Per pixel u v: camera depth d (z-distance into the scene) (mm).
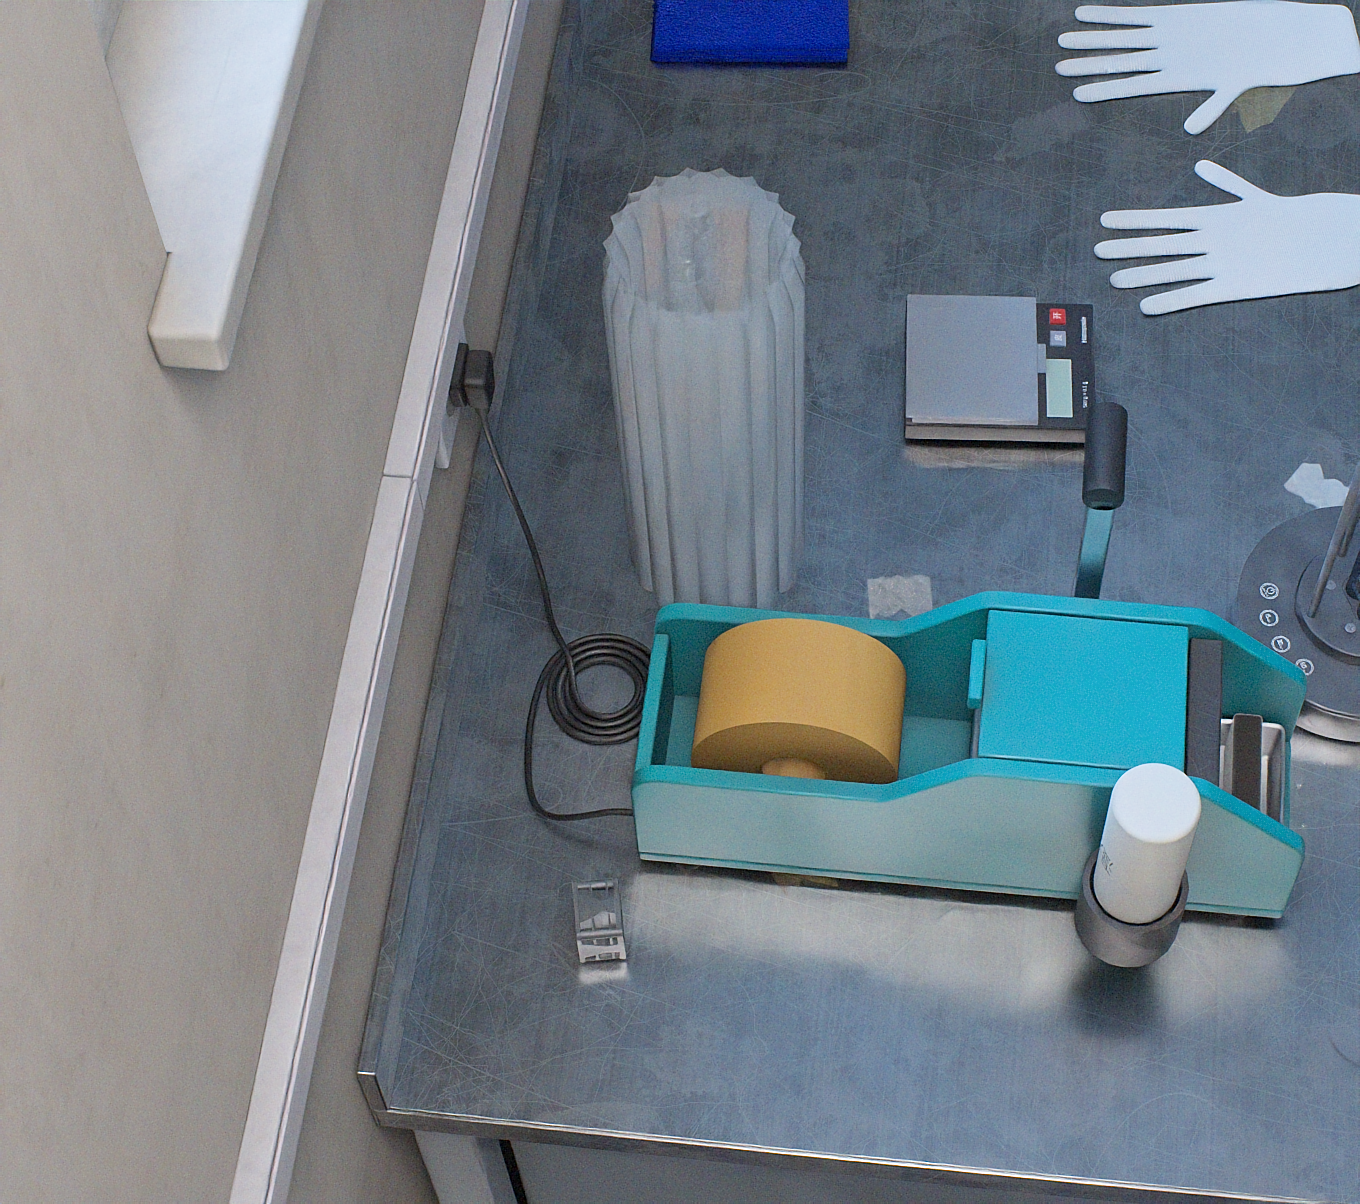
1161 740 1545
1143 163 1969
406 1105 1621
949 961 1657
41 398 937
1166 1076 1614
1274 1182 1578
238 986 1285
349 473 1429
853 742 1578
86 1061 1053
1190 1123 1599
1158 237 1929
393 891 1627
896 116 1999
